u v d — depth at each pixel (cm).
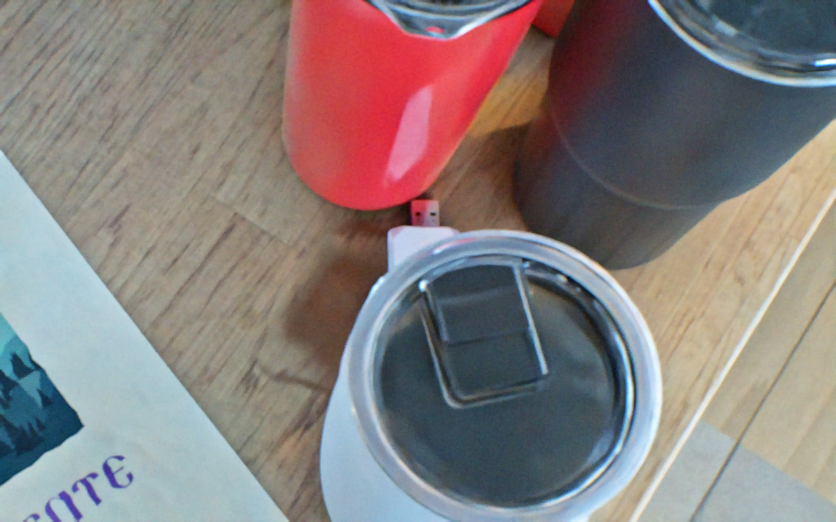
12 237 63.1
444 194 64.1
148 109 65.0
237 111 65.1
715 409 156.0
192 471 60.4
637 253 60.9
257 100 65.2
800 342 158.2
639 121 49.7
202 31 66.1
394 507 46.3
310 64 54.0
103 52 65.8
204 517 59.9
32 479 60.3
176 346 62.1
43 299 62.4
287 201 63.9
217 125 64.9
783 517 152.9
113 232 63.4
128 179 64.1
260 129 64.8
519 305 44.9
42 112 64.9
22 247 63.0
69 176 64.1
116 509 60.0
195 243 63.3
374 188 60.8
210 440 60.7
